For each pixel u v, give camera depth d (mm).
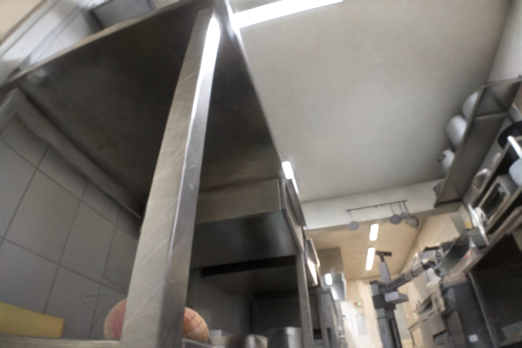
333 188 3741
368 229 5062
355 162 3310
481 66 2250
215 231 1137
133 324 222
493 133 2394
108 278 1036
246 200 1077
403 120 2782
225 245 1255
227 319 2074
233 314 2209
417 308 3290
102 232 1054
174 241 263
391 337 3176
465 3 1809
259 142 935
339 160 3269
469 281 2311
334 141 3005
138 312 227
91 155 950
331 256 5596
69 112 791
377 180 3628
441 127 2869
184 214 292
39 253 776
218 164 1020
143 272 248
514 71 1969
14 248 701
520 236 1499
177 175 306
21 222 737
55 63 657
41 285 760
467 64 2241
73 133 860
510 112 2153
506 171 2156
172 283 246
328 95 2513
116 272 1085
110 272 1053
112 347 257
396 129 2885
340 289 7479
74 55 646
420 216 3605
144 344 210
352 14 1920
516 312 2057
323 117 2724
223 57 684
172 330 231
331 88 2452
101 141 898
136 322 222
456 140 2611
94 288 958
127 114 814
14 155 746
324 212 3849
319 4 1788
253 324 2391
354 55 2193
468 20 1917
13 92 683
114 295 1046
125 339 216
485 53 2142
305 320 1246
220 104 802
